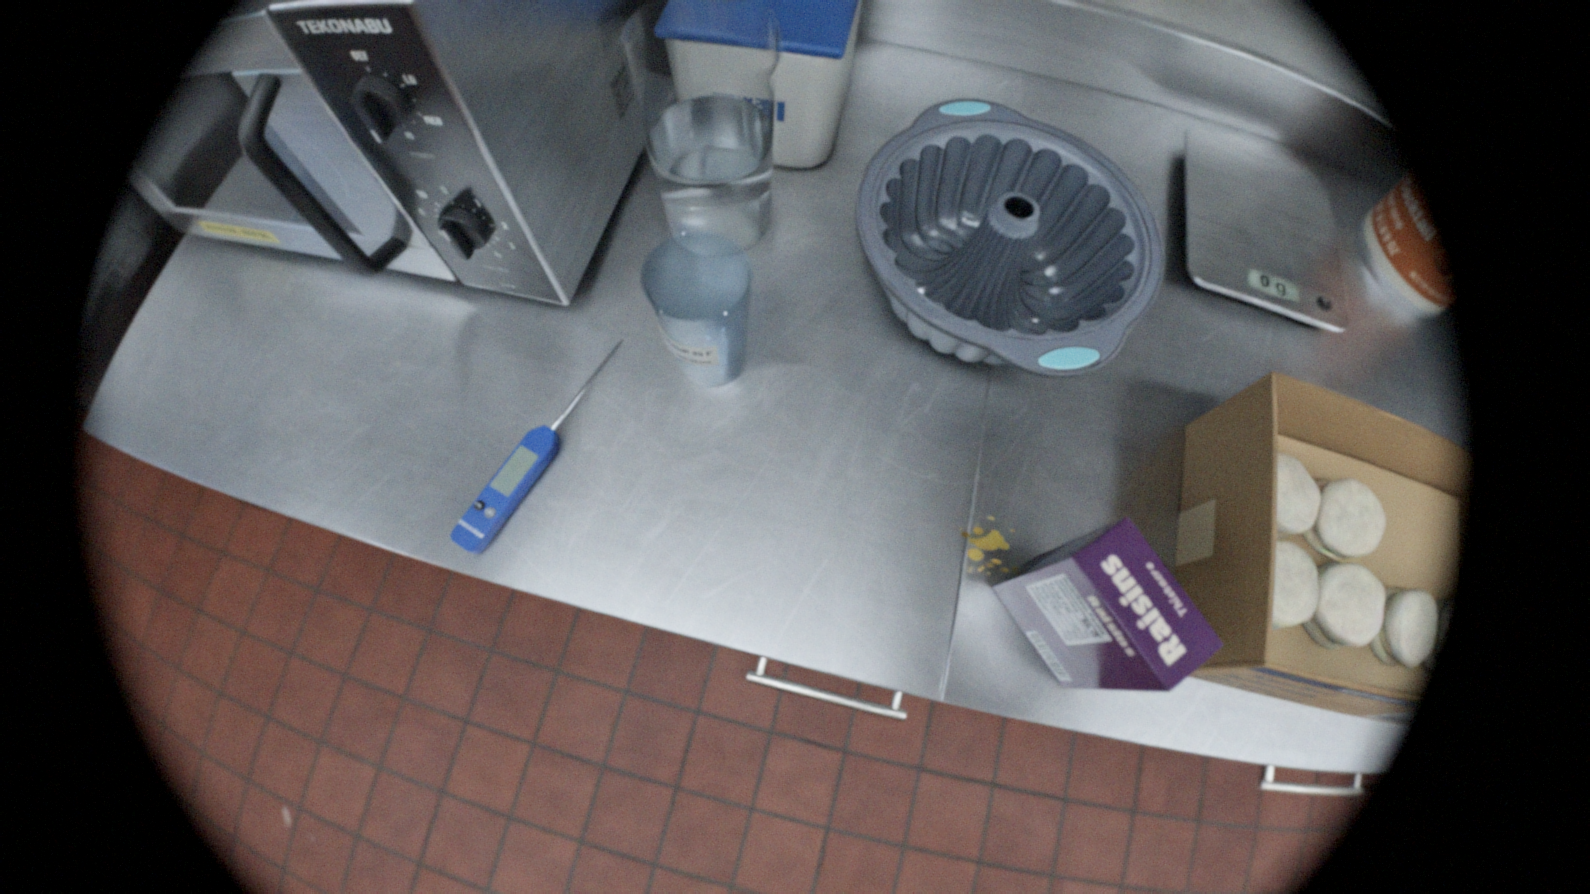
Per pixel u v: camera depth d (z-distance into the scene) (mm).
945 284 557
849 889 1138
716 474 512
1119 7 604
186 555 1369
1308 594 391
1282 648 415
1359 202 640
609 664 1297
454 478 510
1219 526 438
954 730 1249
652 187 626
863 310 571
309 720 1239
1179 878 1124
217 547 1379
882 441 523
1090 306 512
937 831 1176
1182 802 1183
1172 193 630
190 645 1288
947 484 509
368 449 520
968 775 1216
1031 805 1191
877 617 470
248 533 1393
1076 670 411
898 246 581
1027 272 581
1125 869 1139
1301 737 429
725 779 1215
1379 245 579
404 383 543
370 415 532
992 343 439
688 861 1157
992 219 479
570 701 1269
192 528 1395
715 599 475
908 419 530
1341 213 631
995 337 441
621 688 1281
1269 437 406
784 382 543
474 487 507
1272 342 562
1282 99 615
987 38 672
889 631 466
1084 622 368
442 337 561
